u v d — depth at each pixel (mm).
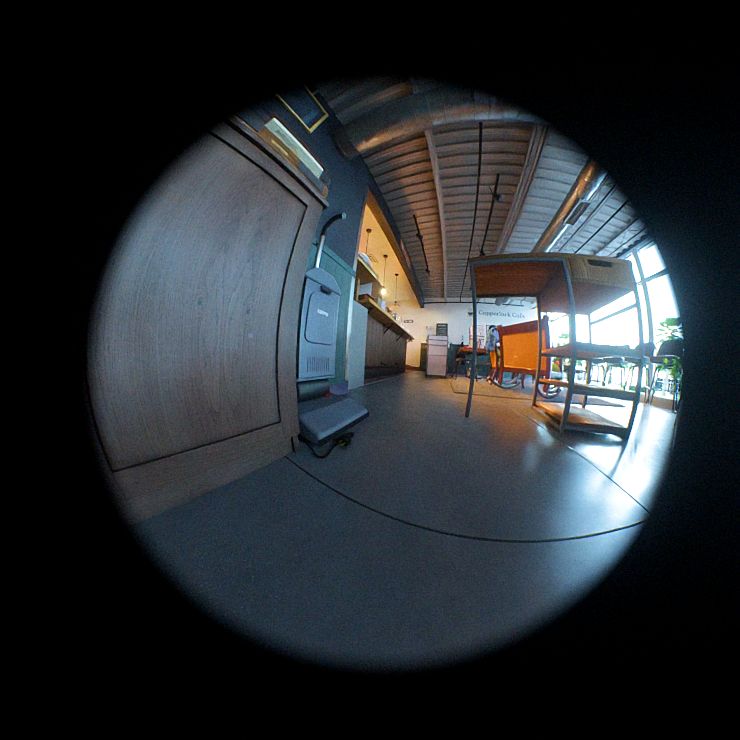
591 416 374
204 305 135
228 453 179
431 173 868
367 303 1636
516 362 1401
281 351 298
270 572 67
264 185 128
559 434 396
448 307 4831
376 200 1192
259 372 257
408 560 119
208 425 155
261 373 261
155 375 75
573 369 376
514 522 141
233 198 95
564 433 392
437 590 70
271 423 285
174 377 104
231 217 114
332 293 597
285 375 314
